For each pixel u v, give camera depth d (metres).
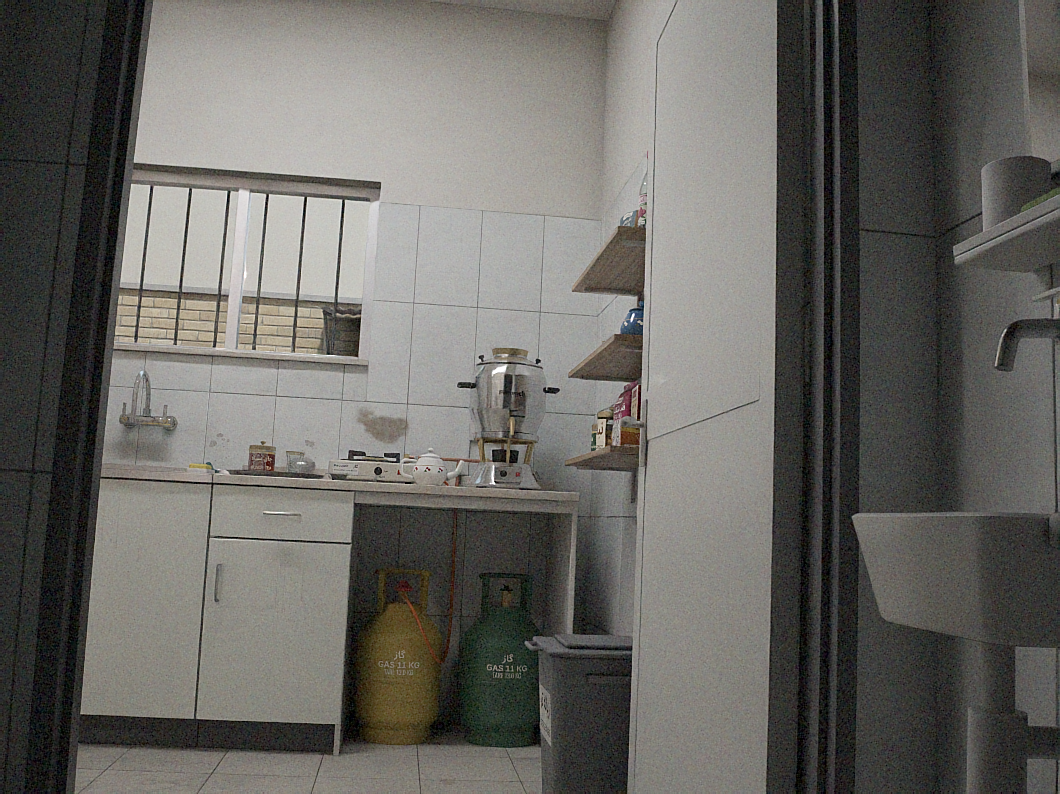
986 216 1.134
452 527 3.860
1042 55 1.162
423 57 4.082
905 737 1.328
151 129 3.903
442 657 3.793
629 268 2.992
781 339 1.491
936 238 1.424
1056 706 1.092
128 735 3.131
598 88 4.162
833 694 1.327
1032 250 1.097
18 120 1.281
